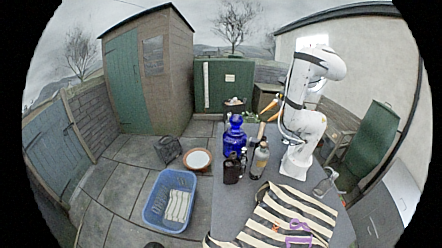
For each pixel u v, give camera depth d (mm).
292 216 272
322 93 1832
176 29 1213
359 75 868
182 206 889
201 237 664
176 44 1340
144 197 895
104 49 939
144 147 1571
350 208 571
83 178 718
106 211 564
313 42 1852
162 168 1281
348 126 1152
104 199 669
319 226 210
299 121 312
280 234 226
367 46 530
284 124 365
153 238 554
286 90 323
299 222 246
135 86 1382
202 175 1262
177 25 1204
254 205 330
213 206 327
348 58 992
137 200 838
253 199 351
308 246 141
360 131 719
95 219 399
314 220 235
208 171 1316
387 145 354
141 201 844
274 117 452
